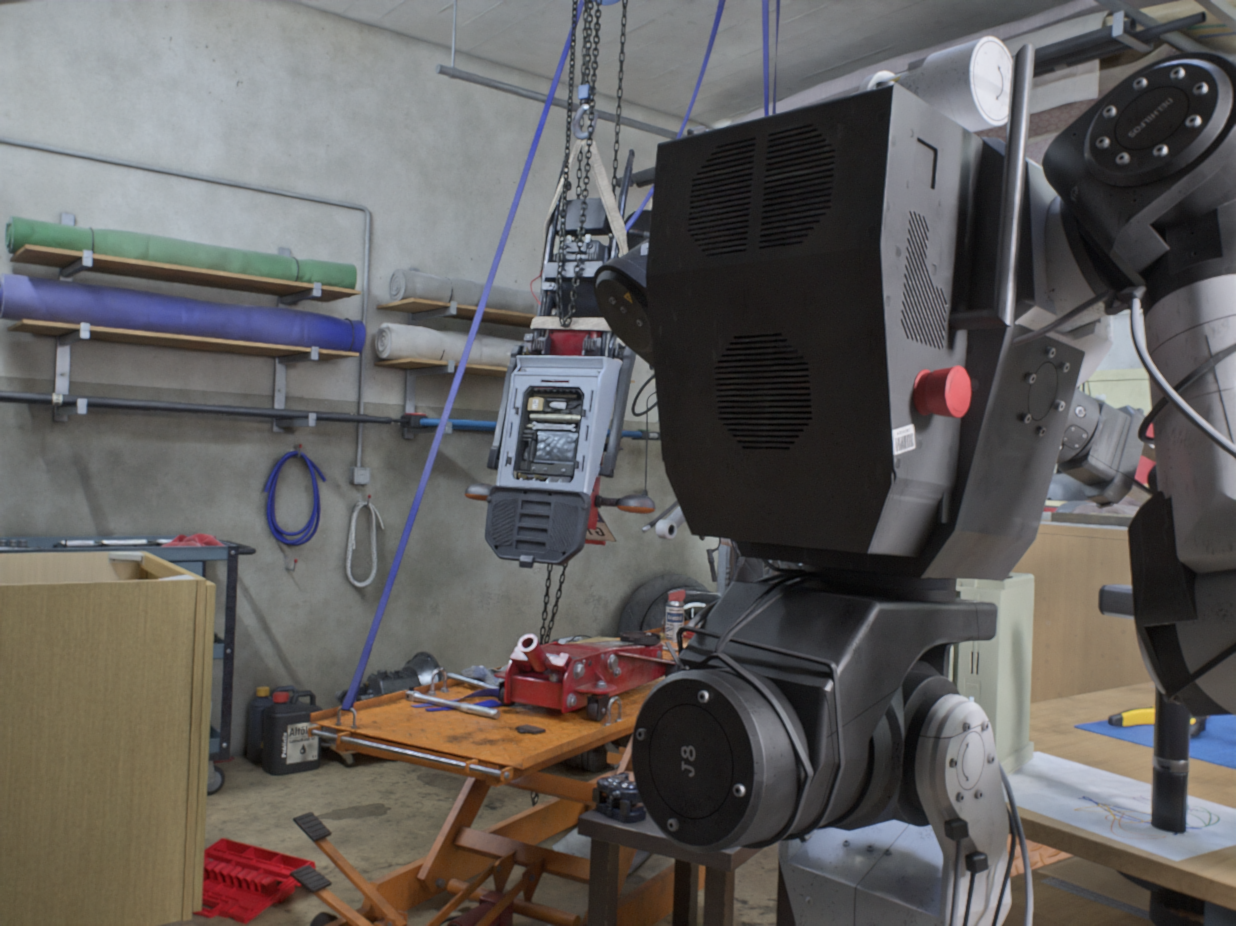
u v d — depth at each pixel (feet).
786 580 2.567
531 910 8.676
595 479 9.628
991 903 2.684
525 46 14.731
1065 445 3.952
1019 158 2.244
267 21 13.429
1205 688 1.968
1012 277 2.233
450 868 9.528
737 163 2.401
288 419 13.178
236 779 12.496
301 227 13.750
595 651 8.907
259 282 12.458
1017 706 4.112
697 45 14.458
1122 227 2.082
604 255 9.902
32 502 12.001
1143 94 2.133
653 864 10.360
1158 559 1.962
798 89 15.976
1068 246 2.331
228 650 11.800
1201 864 3.172
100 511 12.419
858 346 2.189
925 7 13.015
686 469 2.581
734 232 2.387
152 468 12.746
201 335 12.391
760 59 14.862
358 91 14.166
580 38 14.373
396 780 12.683
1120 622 8.752
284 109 13.582
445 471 15.083
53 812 7.425
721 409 2.473
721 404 2.470
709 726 2.220
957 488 2.355
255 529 13.497
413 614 14.843
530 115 15.772
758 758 2.134
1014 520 2.536
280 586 13.708
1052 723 4.902
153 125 12.657
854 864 2.812
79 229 11.666
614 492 16.887
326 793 12.108
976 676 3.948
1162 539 1.971
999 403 2.360
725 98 16.488
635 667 9.414
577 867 8.792
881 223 2.120
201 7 12.952
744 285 2.368
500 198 15.502
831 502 2.299
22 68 11.840
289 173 13.640
